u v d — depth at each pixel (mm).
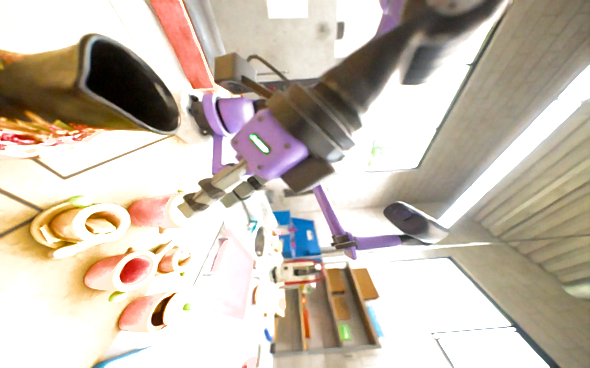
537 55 2199
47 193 166
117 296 188
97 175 210
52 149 130
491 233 3467
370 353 2031
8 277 138
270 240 1184
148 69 127
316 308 2493
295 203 4171
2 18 154
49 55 90
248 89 135
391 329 2225
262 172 102
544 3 1848
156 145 307
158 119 146
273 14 1202
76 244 170
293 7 1183
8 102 95
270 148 95
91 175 204
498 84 2432
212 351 386
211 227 454
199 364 340
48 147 126
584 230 2331
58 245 162
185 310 239
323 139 89
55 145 127
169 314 226
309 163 106
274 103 89
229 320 473
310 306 2521
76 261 180
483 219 3614
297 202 4147
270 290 991
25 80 91
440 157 3369
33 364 145
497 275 2734
